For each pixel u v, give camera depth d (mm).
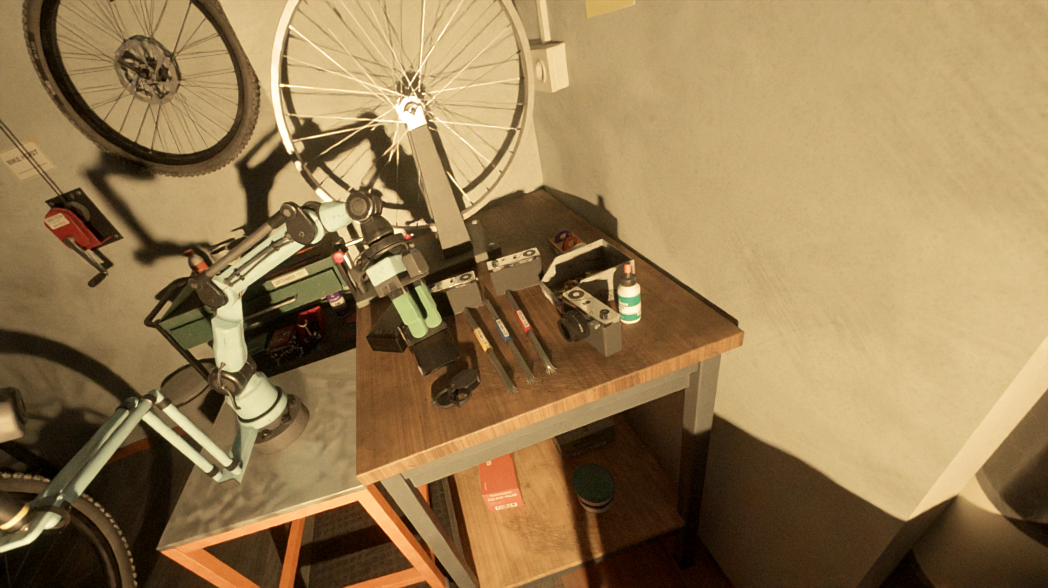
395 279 603
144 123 1481
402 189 1189
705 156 566
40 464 2187
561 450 1142
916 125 330
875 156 366
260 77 979
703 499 976
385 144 1114
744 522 828
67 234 1515
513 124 1148
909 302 383
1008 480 395
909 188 350
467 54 1033
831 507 577
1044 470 365
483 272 963
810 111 407
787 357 555
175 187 1614
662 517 977
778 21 405
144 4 1308
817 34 376
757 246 535
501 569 999
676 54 549
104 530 1050
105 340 1913
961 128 305
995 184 299
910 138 337
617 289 726
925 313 373
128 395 2103
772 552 768
